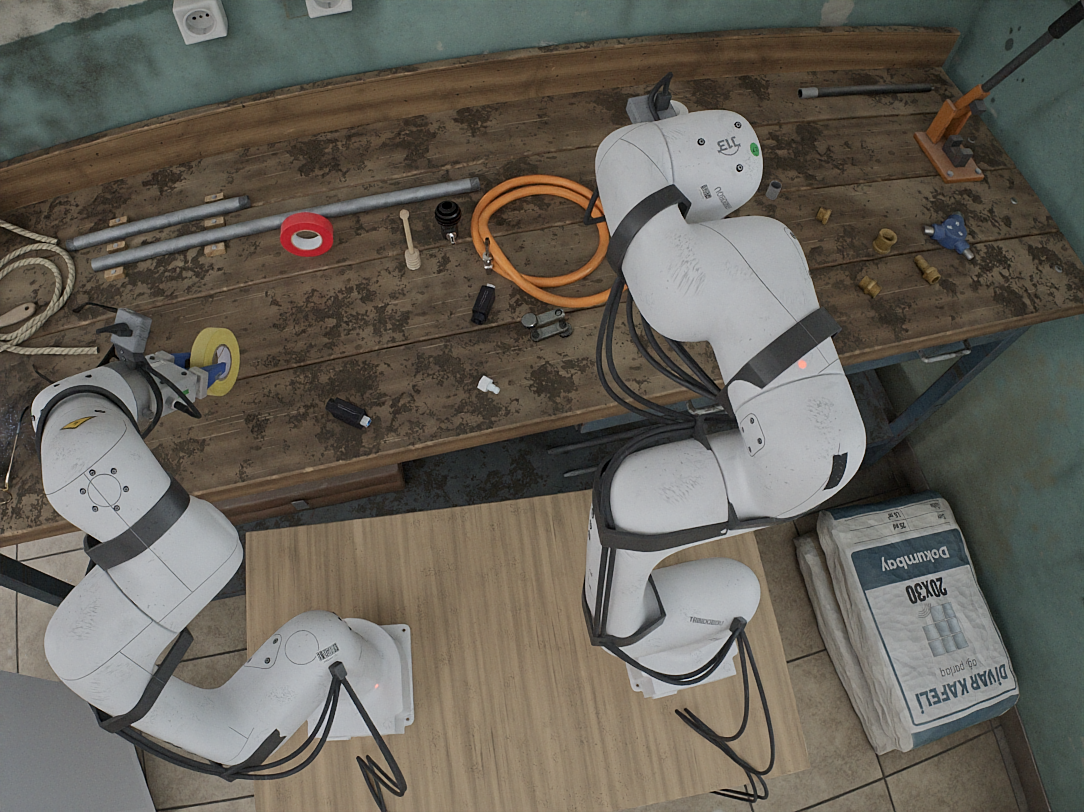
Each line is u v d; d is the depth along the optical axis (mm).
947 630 1369
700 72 1165
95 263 949
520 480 1520
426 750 835
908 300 991
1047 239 1067
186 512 468
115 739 1361
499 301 959
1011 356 1332
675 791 823
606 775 830
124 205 1022
